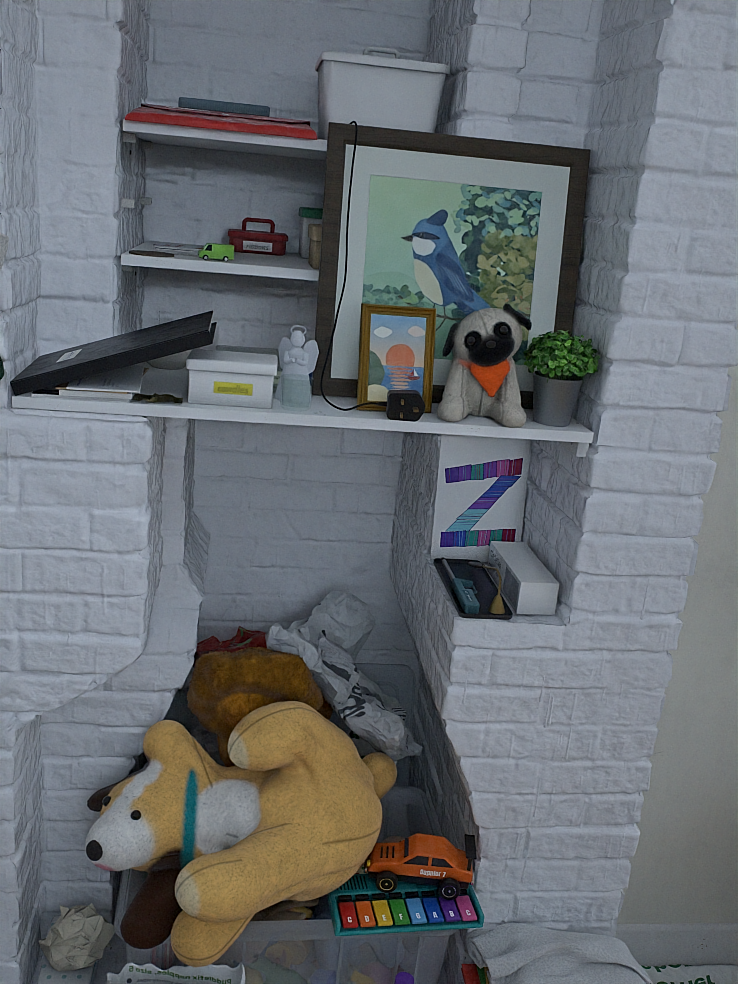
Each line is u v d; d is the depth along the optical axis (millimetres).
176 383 1664
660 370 1568
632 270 1520
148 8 1901
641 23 1506
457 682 1702
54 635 1587
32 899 1878
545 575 1734
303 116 2045
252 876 1527
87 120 1571
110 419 1486
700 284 1525
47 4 1507
